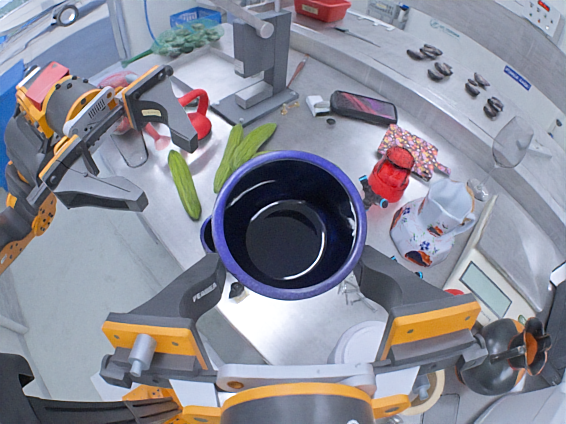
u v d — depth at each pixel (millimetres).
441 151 659
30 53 3344
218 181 519
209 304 156
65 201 174
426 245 456
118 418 332
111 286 1306
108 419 302
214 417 85
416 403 333
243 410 73
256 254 214
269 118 675
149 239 1468
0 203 1512
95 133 195
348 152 628
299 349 406
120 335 102
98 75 2424
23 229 290
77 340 1120
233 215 191
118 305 1257
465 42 1622
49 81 188
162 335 100
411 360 99
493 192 601
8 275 1163
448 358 98
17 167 244
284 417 66
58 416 194
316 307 444
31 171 232
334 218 210
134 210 187
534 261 414
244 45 523
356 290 456
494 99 860
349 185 165
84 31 3425
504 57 408
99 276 1326
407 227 476
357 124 683
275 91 702
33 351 1018
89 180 169
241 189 179
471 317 100
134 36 2289
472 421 319
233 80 757
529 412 202
